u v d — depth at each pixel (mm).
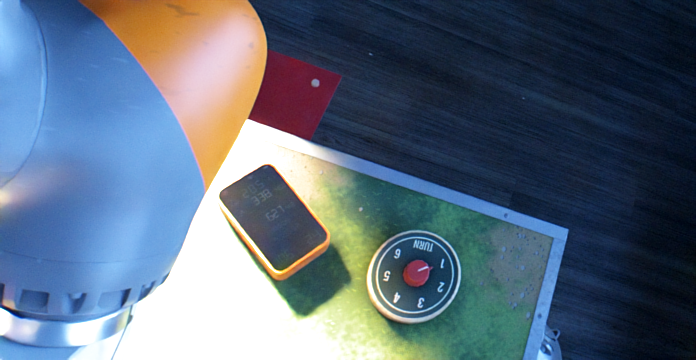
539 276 815
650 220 1930
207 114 389
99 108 343
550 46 2087
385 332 724
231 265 700
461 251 795
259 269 707
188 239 696
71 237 362
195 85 378
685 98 2190
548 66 2049
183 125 376
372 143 1733
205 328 666
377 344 715
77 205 358
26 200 351
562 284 1745
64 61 336
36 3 349
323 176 776
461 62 1943
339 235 753
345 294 727
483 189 1786
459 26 1997
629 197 1939
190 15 382
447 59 1930
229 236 711
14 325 380
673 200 1990
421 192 809
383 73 1836
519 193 1819
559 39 2112
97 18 352
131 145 357
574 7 2196
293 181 761
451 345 742
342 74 1791
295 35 1793
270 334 684
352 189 782
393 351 718
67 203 356
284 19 1803
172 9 376
